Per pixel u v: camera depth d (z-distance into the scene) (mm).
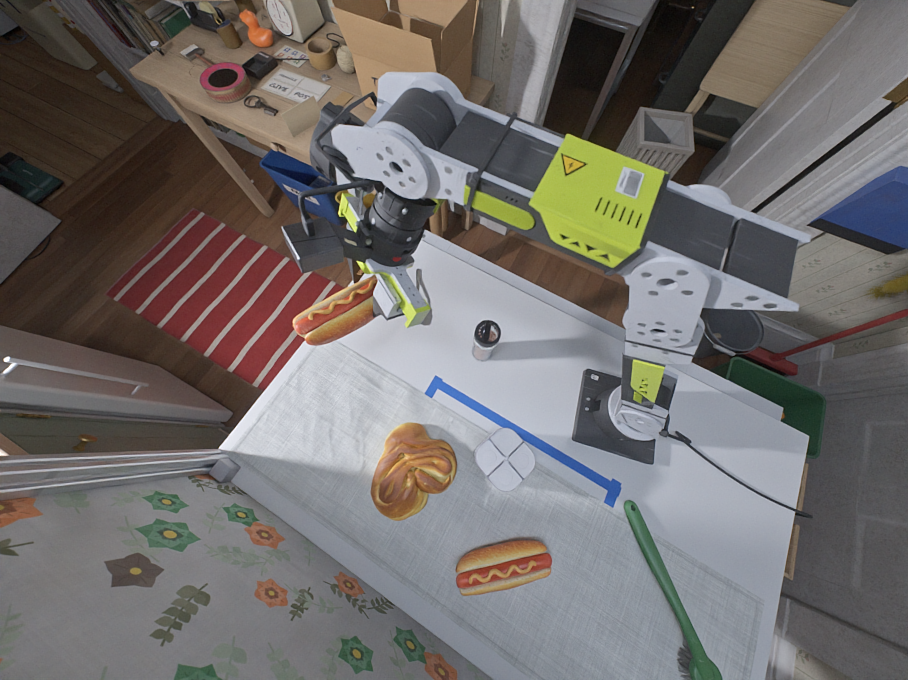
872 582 1019
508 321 650
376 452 561
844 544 1116
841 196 929
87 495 348
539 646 470
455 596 490
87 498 345
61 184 1890
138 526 348
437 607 485
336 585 449
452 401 593
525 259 1755
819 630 993
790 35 1455
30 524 284
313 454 559
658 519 529
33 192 1812
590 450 566
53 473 316
